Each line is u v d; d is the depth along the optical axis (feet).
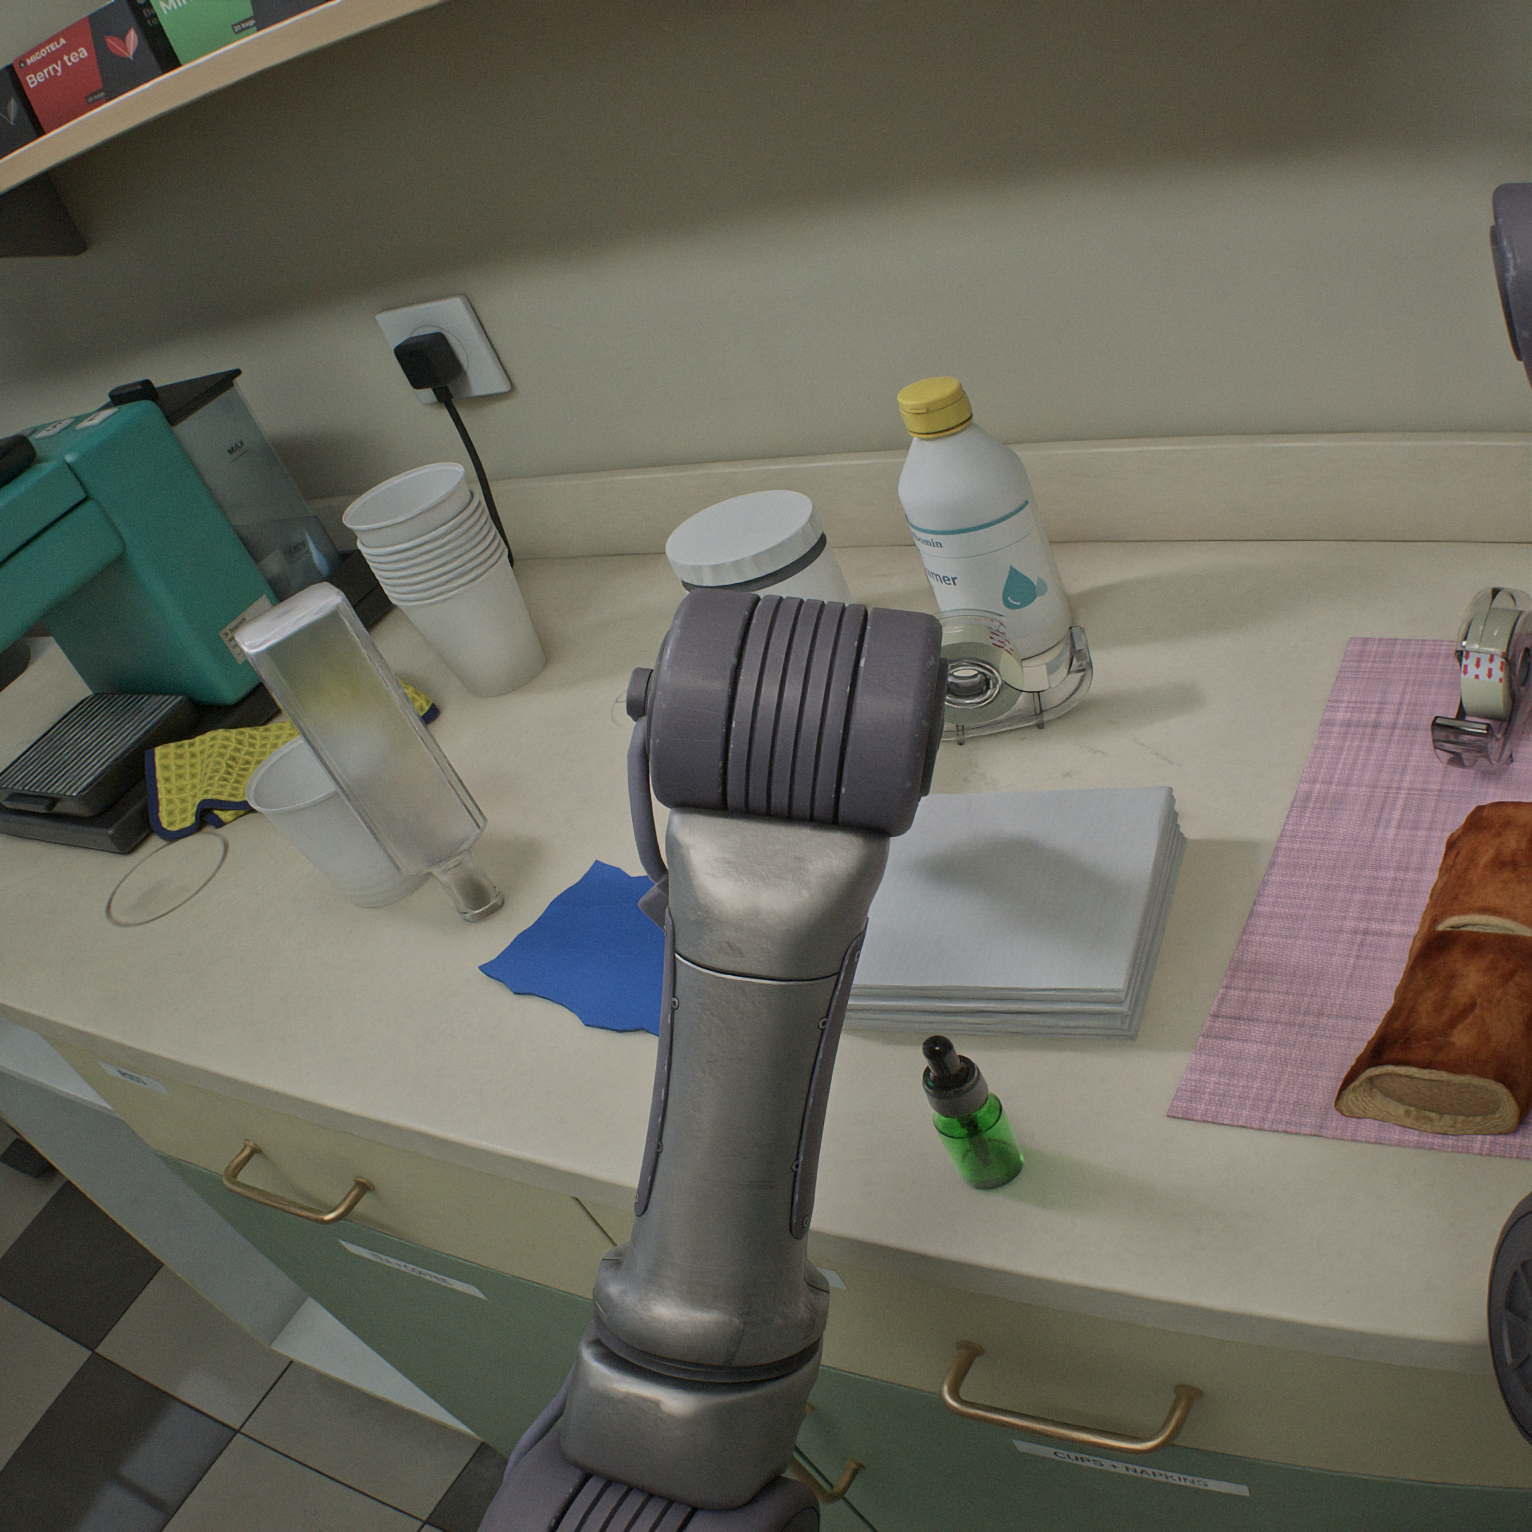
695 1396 1.361
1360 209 2.268
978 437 2.509
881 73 2.469
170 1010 2.660
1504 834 1.806
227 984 2.671
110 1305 6.042
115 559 3.100
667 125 2.735
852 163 2.638
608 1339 1.437
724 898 1.331
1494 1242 1.494
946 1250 1.751
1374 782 2.156
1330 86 2.121
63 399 4.231
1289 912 2.007
